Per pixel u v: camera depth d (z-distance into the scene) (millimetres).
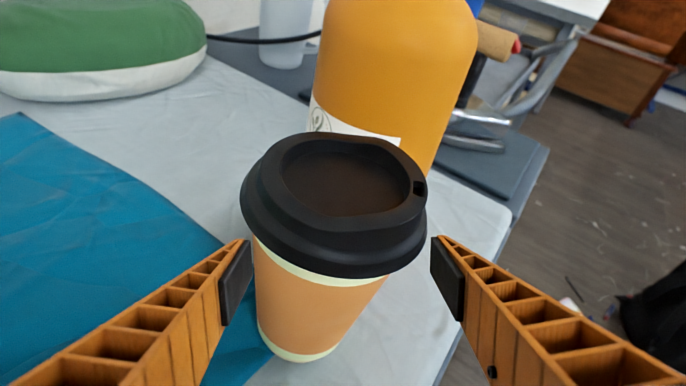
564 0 1271
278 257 157
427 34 177
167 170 322
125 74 356
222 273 111
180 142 354
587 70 3001
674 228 2076
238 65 523
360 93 195
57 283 230
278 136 392
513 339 77
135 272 245
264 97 446
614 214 2065
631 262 1789
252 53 561
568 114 3002
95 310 222
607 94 3001
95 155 319
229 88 446
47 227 257
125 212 279
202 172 329
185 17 391
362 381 222
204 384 204
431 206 354
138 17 354
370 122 201
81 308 221
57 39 317
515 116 669
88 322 216
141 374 65
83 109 363
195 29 401
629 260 1797
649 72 2811
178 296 96
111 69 346
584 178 2295
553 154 2449
